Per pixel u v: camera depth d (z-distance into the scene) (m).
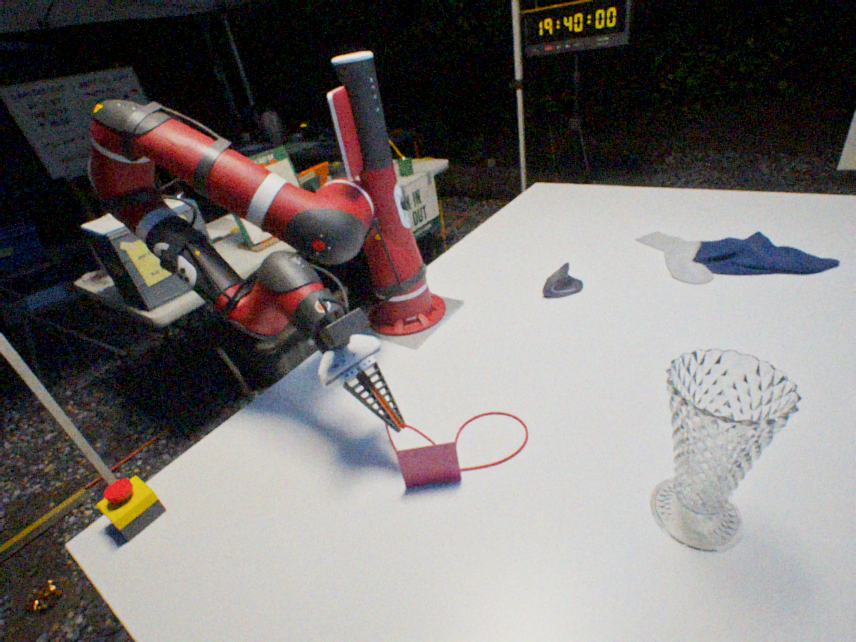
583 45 2.623
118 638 1.389
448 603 0.601
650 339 0.986
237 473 0.852
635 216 1.532
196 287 0.885
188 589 0.675
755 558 0.588
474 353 1.043
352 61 0.873
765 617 0.533
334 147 3.545
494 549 0.652
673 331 0.996
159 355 2.797
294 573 0.670
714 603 0.553
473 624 0.576
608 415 0.826
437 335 1.128
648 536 0.633
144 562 0.725
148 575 0.705
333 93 0.835
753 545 0.601
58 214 5.895
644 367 0.916
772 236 1.274
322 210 0.860
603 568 0.607
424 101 6.964
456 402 0.918
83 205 3.506
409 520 0.713
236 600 0.650
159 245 0.879
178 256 0.876
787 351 0.890
